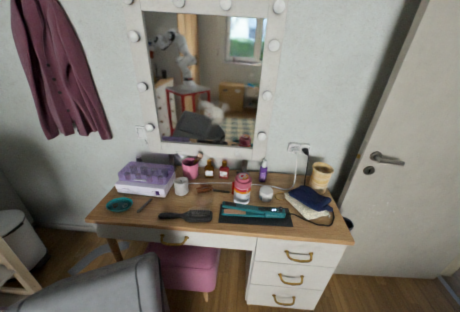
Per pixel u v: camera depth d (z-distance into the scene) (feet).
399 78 2.545
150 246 3.573
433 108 2.725
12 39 3.143
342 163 3.911
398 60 2.526
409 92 2.627
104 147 4.042
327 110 3.413
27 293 3.606
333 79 3.164
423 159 3.125
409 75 2.524
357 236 4.049
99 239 5.181
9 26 3.054
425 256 4.321
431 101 2.679
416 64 2.460
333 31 2.850
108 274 1.898
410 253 4.281
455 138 2.937
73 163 4.289
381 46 2.907
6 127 3.941
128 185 3.164
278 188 3.600
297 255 3.005
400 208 3.646
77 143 4.031
